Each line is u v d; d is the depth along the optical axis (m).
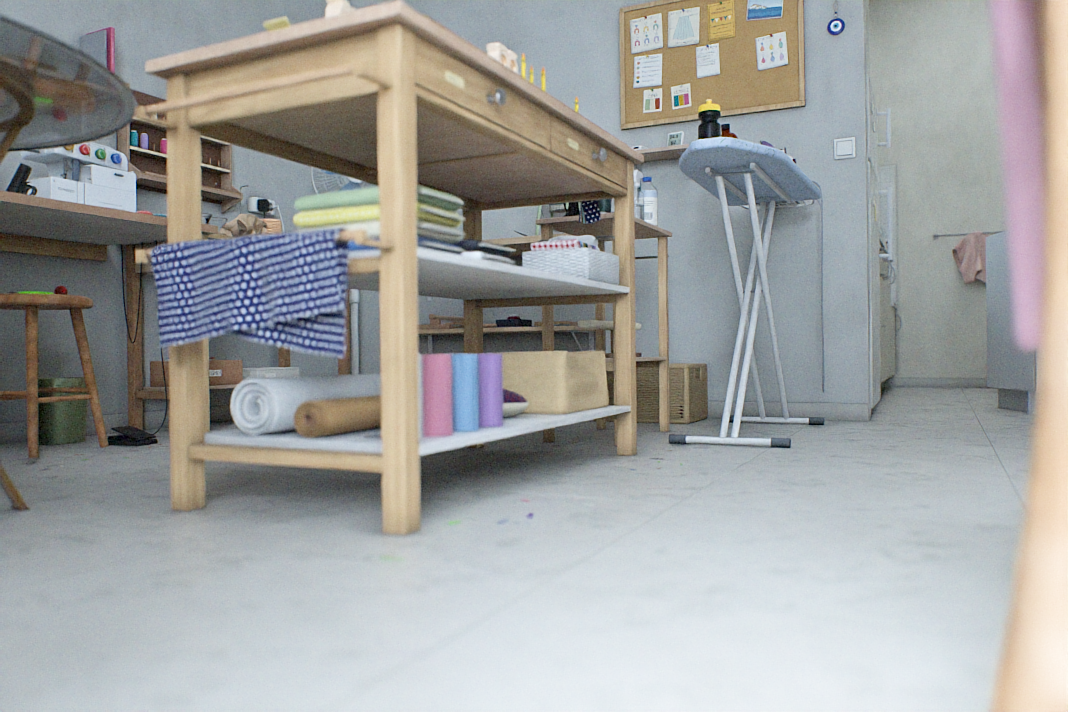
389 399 1.354
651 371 3.357
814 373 3.412
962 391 5.427
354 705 0.697
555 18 3.909
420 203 1.461
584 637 0.859
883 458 2.209
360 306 4.424
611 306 3.800
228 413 3.682
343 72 1.301
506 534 1.348
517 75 1.669
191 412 1.573
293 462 1.452
